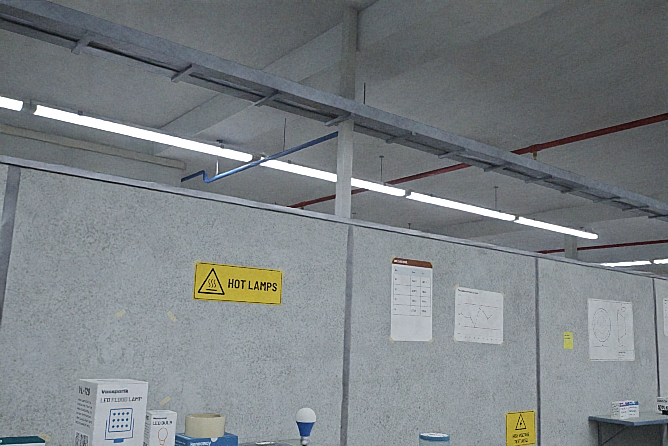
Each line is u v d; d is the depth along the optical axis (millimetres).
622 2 2243
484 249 2616
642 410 3239
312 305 2057
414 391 2289
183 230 1812
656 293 3465
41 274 1569
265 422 1905
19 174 1562
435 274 2423
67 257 1611
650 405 3294
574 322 2955
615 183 4728
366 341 2179
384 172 4681
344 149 2253
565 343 2891
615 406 2875
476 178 4746
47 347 1559
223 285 1869
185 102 3404
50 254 1587
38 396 1534
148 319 1721
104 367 1636
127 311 1688
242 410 1863
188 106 3463
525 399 2672
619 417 2854
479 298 2562
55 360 1566
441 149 2637
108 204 1689
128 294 1695
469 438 2437
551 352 2820
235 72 1945
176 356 1758
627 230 6607
